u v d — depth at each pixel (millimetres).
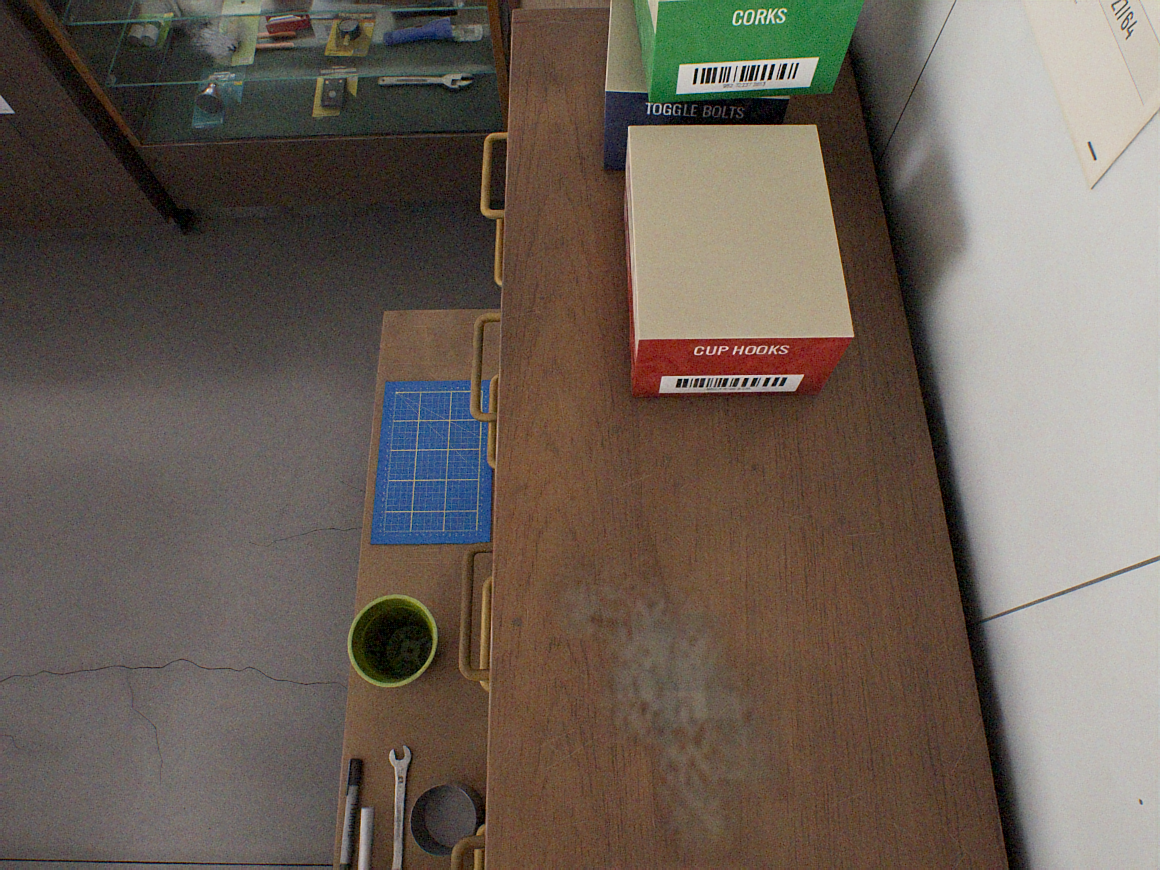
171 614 1879
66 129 1859
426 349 1309
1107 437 394
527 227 650
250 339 2177
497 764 489
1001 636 501
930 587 530
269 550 1941
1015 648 484
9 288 2255
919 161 614
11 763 1745
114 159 1961
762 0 506
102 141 1901
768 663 512
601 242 643
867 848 468
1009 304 487
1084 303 411
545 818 477
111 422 2081
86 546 1947
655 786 483
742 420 580
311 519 1971
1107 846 393
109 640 1855
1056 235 435
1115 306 386
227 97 2060
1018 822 479
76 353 2166
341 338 2175
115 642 1853
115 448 2051
